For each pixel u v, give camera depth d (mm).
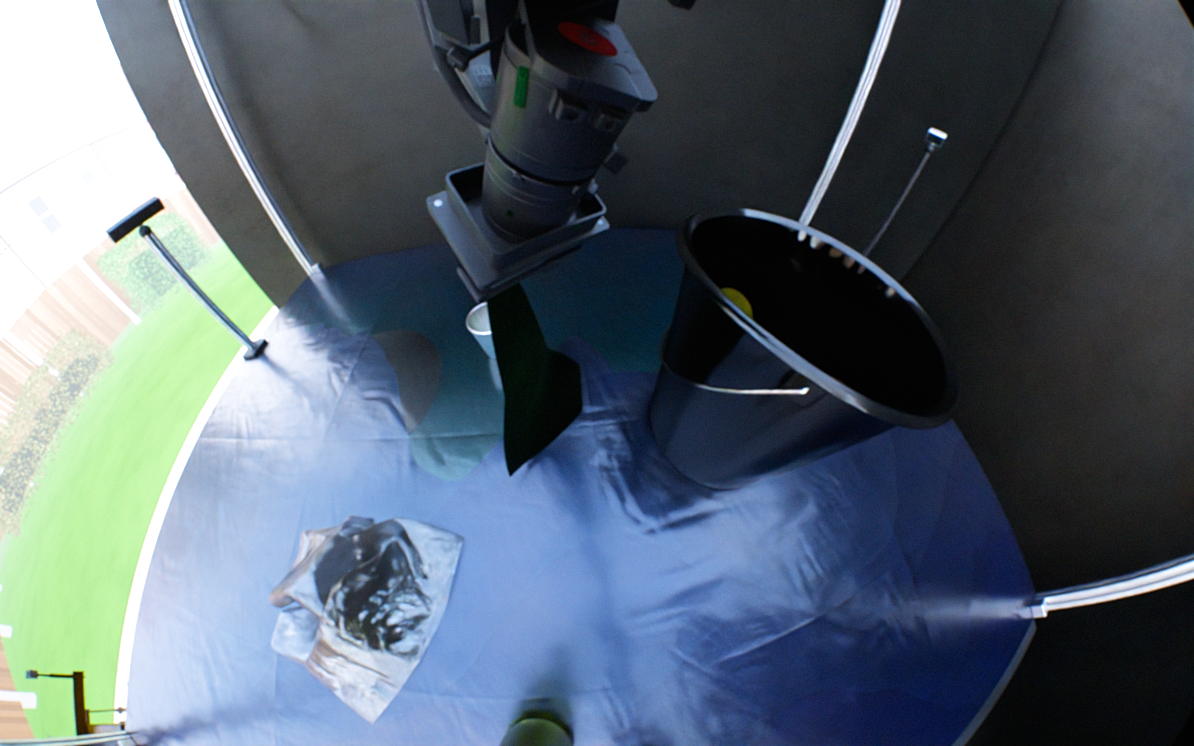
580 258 657
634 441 363
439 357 450
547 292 565
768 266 293
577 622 228
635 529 292
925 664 125
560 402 398
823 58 379
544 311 526
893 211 428
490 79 108
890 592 202
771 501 304
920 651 139
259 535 231
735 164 665
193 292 281
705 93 505
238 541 216
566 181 108
